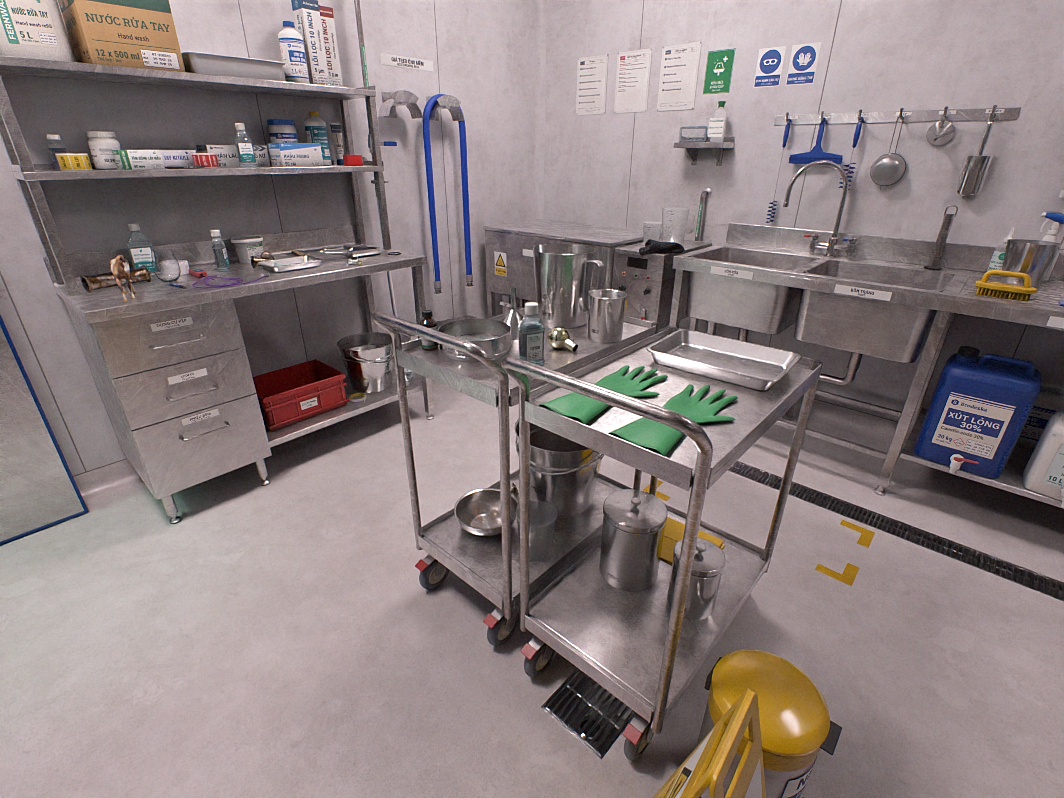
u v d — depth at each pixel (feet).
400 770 4.051
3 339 5.801
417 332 3.857
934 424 6.707
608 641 4.369
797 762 3.202
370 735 4.296
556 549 5.388
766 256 8.833
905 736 4.302
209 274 6.892
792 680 3.515
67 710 4.454
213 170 6.496
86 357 6.697
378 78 8.678
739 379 4.004
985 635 5.219
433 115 9.161
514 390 3.847
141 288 6.167
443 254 10.768
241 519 6.827
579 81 10.698
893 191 7.796
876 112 7.623
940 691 4.668
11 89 5.659
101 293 5.942
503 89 10.674
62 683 4.682
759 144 8.826
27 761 4.070
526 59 10.890
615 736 4.310
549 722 4.407
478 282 11.731
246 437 6.981
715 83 8.983
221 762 4.089
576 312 5.274
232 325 6.437
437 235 10.515
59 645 5.046
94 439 7.183
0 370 5.856
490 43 10.114
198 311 6.109
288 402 7.680
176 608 5.479
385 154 9.170
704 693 4.652
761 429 3.435
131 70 5.645
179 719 4.398
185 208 7.195
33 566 6.011
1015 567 6.116
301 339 9.013
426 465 8.045
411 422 9.328
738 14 8.421
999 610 5.509
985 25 6.604
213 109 7.099
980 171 6.926
